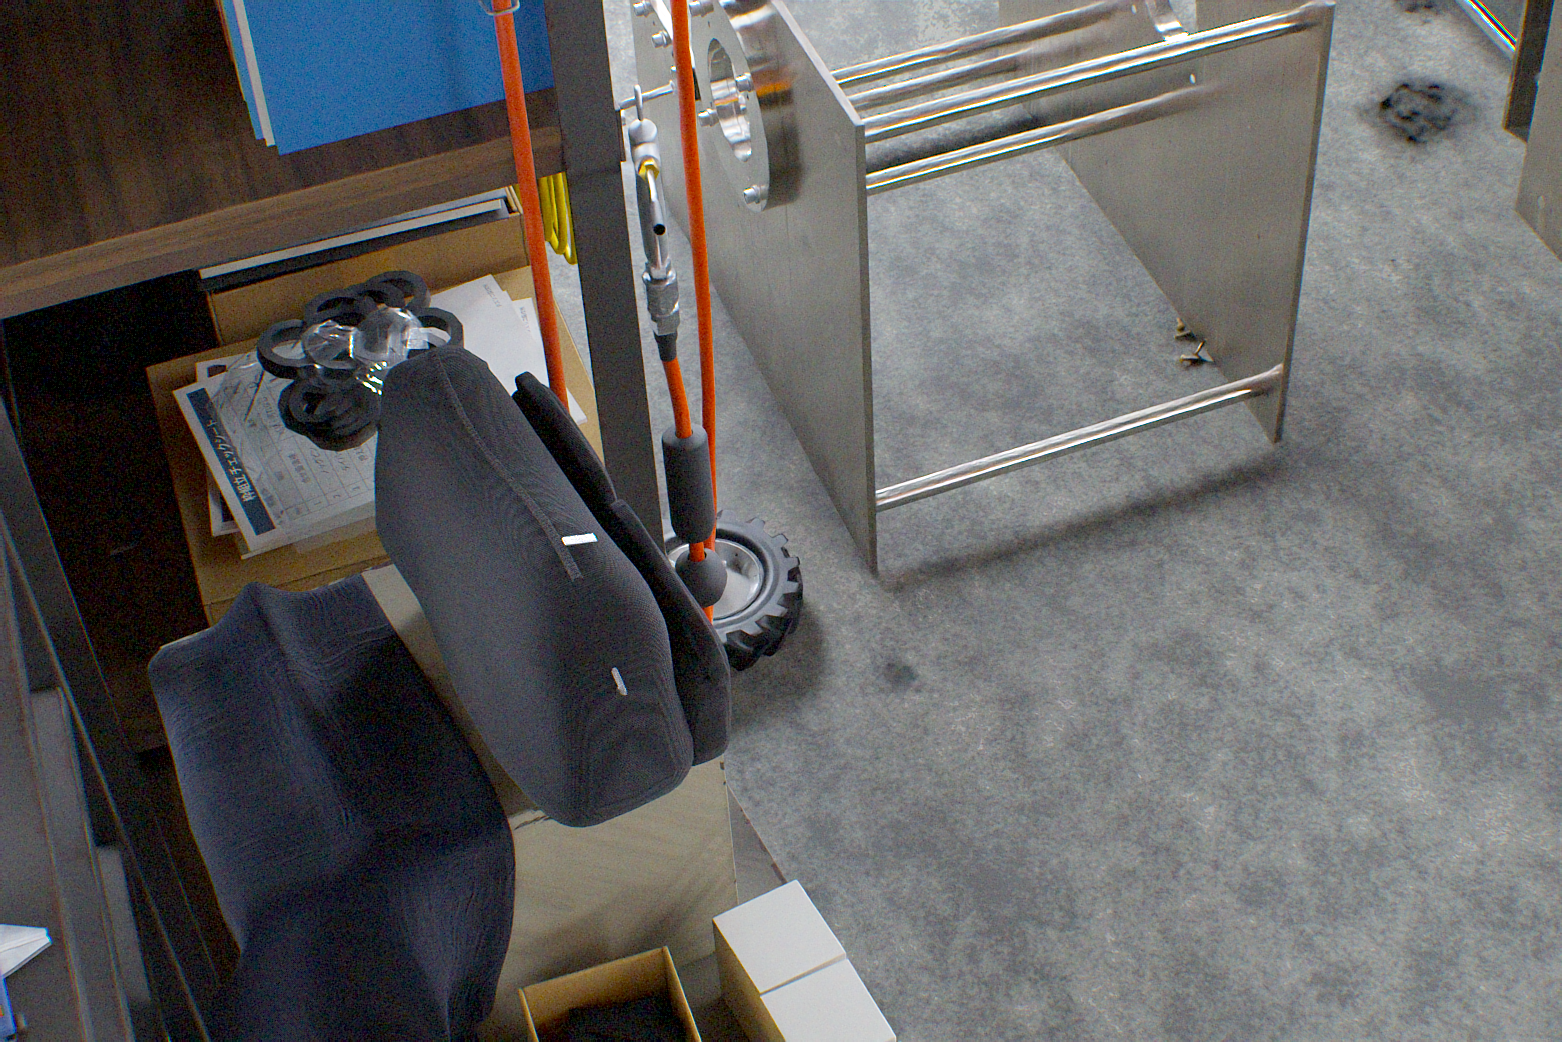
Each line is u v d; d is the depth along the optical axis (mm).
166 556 2175
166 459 2259
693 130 1973
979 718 3311
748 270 3670
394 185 1775
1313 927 3062
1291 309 3457
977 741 3285
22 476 1833
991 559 3506
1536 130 3859
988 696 3336
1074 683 3347
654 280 1950
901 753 3275
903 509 3579
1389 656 3358
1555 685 3312
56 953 1477
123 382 2315
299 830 1745
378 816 1742
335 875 1708
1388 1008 2976
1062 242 3971
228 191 1752
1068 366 3772
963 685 3351
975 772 3249
